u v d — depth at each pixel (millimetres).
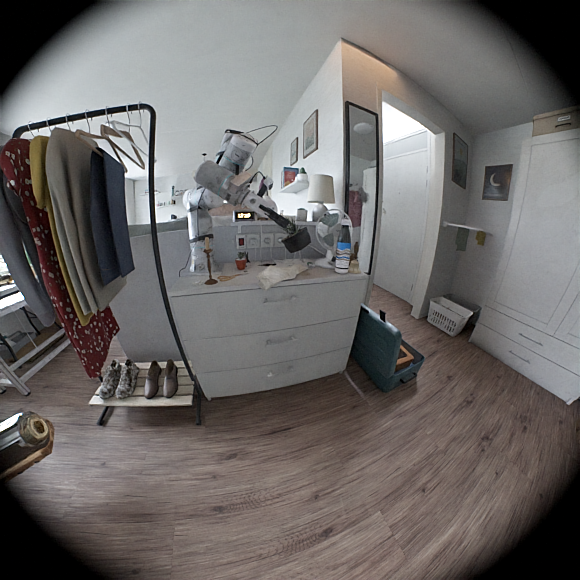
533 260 717
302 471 565
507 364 915
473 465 417
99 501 282
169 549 232
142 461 484
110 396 612
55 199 254
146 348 1072
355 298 913
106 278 464
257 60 788
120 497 323
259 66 852
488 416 606
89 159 349
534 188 615
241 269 881
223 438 698
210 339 750
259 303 760
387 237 2516
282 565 239
